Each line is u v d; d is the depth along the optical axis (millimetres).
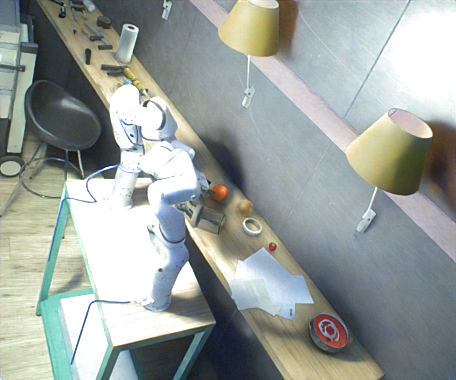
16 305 2773
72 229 3337
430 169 1773
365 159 1635
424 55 1755
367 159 1630
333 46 2057
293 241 2327
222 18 2561
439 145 1740
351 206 2054
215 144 2724
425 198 1779
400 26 1817
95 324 2584
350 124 2023
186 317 1945
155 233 1740
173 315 1930
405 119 1726
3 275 2886
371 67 1925
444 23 1691
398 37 1827
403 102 1833
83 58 3039
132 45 3133
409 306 1884
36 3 3668
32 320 2739
